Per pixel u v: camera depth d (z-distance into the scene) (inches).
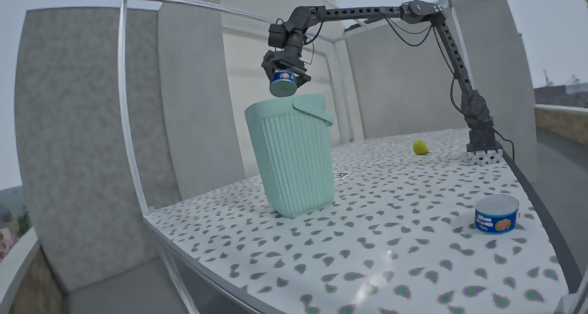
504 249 9.29
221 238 19.56
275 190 22.02
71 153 49.00
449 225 14.17
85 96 53.86
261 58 60.33
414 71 90.40
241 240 18.75
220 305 45.03
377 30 95.84
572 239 29.16
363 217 19.47
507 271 7.63
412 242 13.59
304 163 22.08
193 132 65.65
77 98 51.22
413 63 89.90
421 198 20.44
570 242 28.86
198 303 45.44
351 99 102.94
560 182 56.31
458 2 71.56
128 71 67.97
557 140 104.31
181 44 63.97
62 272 37.26
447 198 18.72
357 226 17.98
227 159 56.33
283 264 14.16
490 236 11.04
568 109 93.65
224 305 45.06
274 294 11.02
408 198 21.30
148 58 74.84
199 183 69.25
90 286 44.44
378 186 27.27
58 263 37.06
